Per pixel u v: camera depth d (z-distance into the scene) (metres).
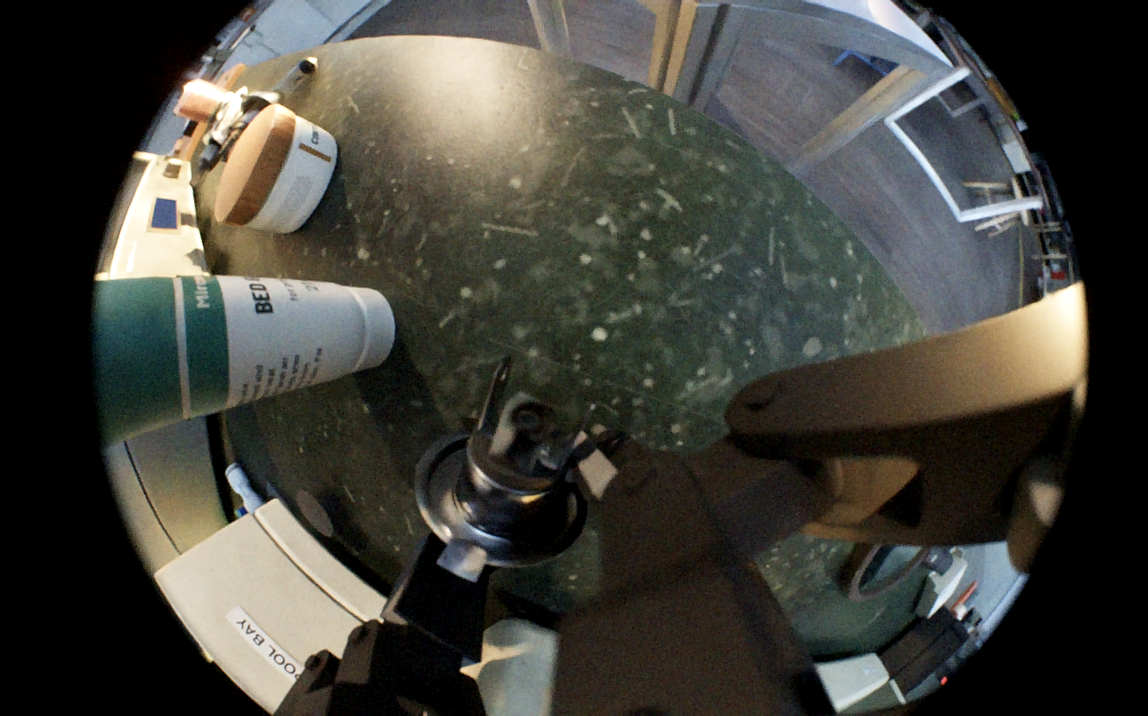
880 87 0.164
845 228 0.072
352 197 0.082
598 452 0.054
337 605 0.067
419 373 0.087
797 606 0.091
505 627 0.074
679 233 0.077
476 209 0.080
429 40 0.070
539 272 0.081
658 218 0.077
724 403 0.082
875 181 0.707
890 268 0.751
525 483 0.051
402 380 0.088
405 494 0.094
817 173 0.737
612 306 0.081
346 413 0.092
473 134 0.076
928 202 0.672
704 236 0.076
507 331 0.083
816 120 0.699
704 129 0.072
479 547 0.050
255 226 0.063
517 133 0.076
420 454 0.091
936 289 0.728
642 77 0.739
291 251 0.086
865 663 0.069
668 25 0.106
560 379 0.084
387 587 0.106
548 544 0.061
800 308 0.077
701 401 0.082
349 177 0.081
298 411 0.095
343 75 0.073
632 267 0.079
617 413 0.084
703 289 0.078
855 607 0.091
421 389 0.088
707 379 0.081
